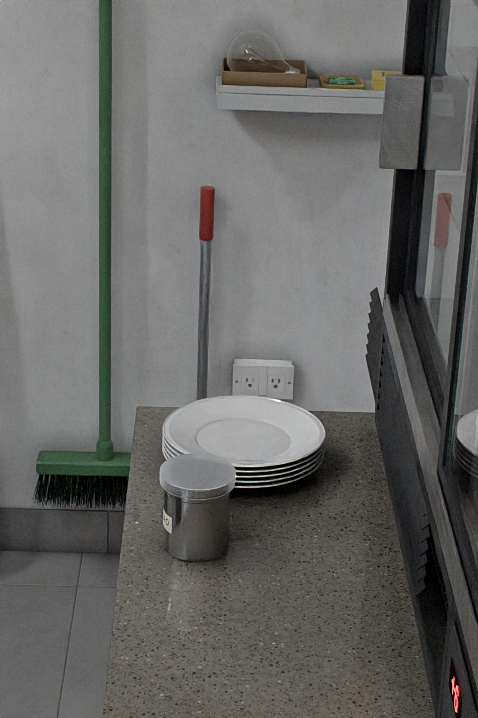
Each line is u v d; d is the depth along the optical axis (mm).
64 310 3058
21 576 3185
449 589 1261
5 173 2943
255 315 3068
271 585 1516
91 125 2907
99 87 2826
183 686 1362
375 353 1848
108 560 3253
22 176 2946
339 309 3065
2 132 2911
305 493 1686
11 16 2823
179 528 1538
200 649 1414
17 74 2866
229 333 3083
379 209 2981
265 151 2932
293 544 1588
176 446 1680
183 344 3091
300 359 3108
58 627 3023
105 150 2867
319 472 1731
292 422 1760
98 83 2875
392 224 1715
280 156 2936
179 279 3035
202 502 1521
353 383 3130
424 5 1617
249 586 1513
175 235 2998
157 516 1629
